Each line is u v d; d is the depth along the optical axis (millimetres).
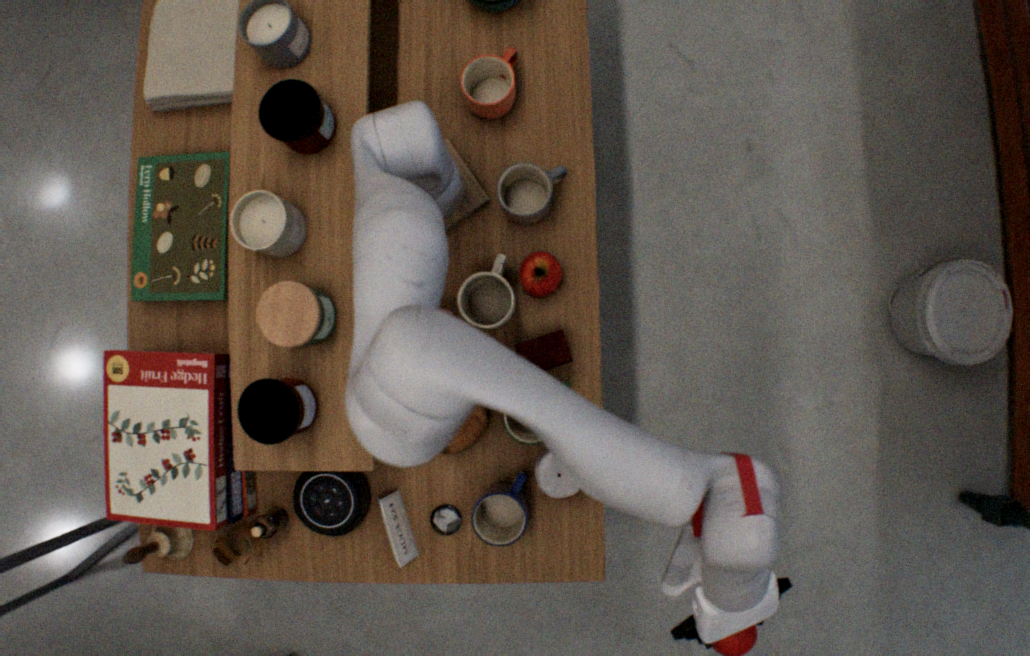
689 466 611
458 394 528
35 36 1970
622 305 1921
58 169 1962
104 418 1042
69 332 1955
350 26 1006
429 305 675
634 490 592
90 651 1944
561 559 1180
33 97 1967
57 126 1964
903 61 1911
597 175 1926
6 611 1613
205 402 1038
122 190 1956
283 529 1190
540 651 1915
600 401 1182
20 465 1955
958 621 1889
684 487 602
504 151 1189
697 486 608
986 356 1654
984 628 1886
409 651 1923
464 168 1176
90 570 1946
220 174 1149
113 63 1962
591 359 1183
